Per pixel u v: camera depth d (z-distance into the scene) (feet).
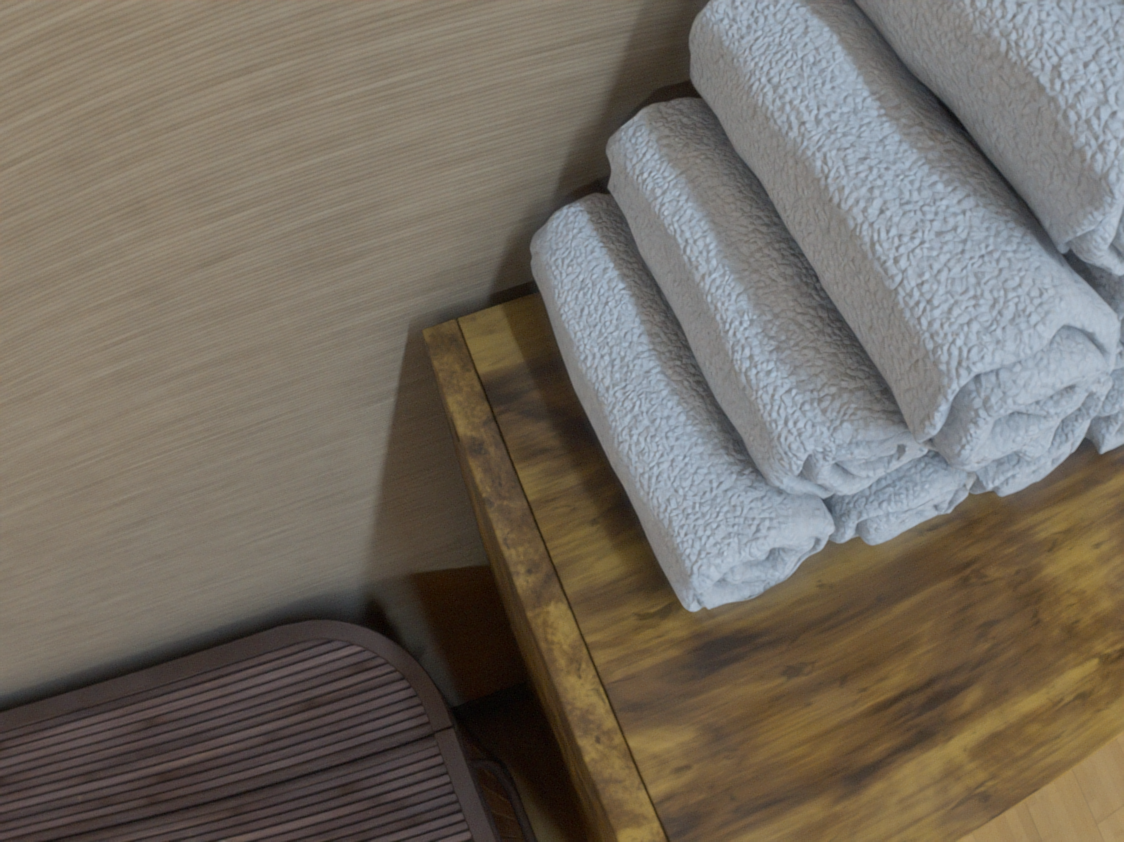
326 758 1.690
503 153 0.993
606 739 0.911
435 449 1.542
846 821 0.861
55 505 1.219
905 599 0.980
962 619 0.966
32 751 1.666
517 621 1.415
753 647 0.958
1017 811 3.417
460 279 1.165
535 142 0.997
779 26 0.725
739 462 0.874
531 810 3.514
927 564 0.999
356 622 2.164
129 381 1.061
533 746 3.647
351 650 1.804
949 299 0.594
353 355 1.216
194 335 1.043
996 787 0.868
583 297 0.984
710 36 0.777
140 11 0.647
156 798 1.632
